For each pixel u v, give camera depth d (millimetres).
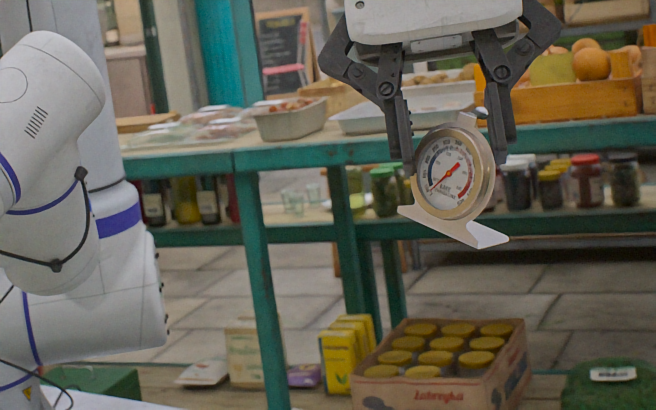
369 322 3025
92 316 1583
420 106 2632
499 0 696
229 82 7393
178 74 7269
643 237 4530
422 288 4678
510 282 4581
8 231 1133
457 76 2830
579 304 4196
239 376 3078
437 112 2406
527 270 4706
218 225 3352
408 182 3088
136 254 1601
